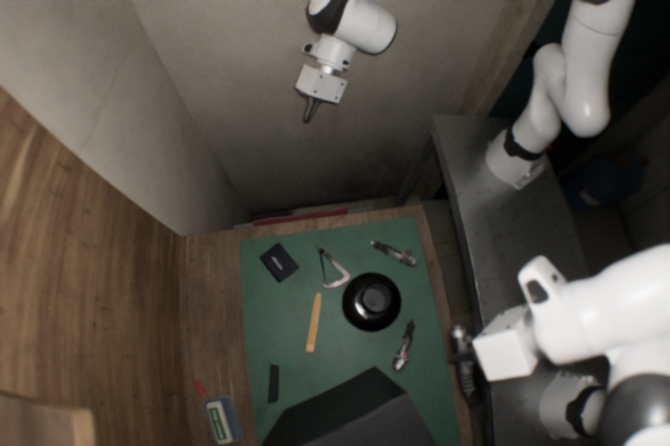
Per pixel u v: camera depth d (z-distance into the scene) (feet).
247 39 2.036
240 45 2.074
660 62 2.093
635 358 0.527
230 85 2.446
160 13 1.613
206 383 1.675
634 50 2.003
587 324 0.668
